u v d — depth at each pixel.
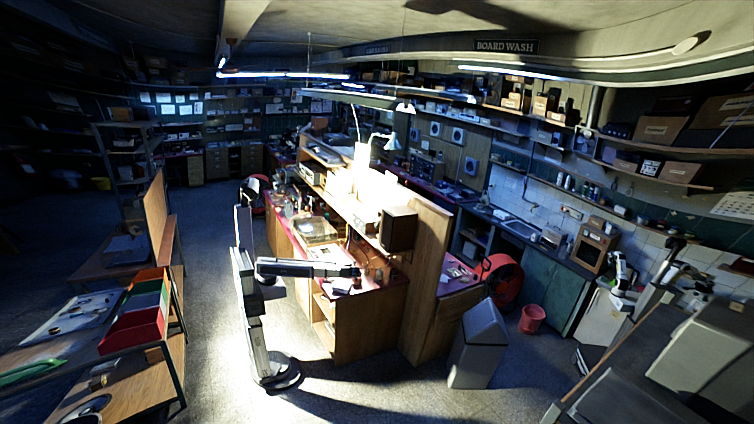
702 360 0.934
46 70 5.074
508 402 2.394
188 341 2.567
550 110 3.513
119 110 2.814
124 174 2.860
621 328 2.299
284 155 6.541
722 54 1.473
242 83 6.490
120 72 5.386
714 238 2.449
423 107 5.585
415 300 2.670
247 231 2.075
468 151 5.133
